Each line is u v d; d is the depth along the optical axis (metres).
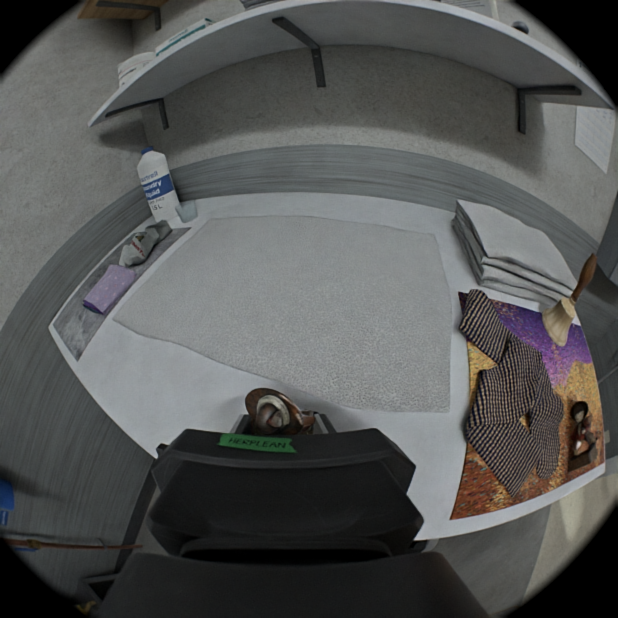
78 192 0.369
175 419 0.200
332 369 0.224
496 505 0.076
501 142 0.252
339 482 0.060
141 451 0.722
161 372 0.242
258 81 0.354
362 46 0.212
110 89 0.242
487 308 0.220
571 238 0.256
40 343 0.319
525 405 0.133
